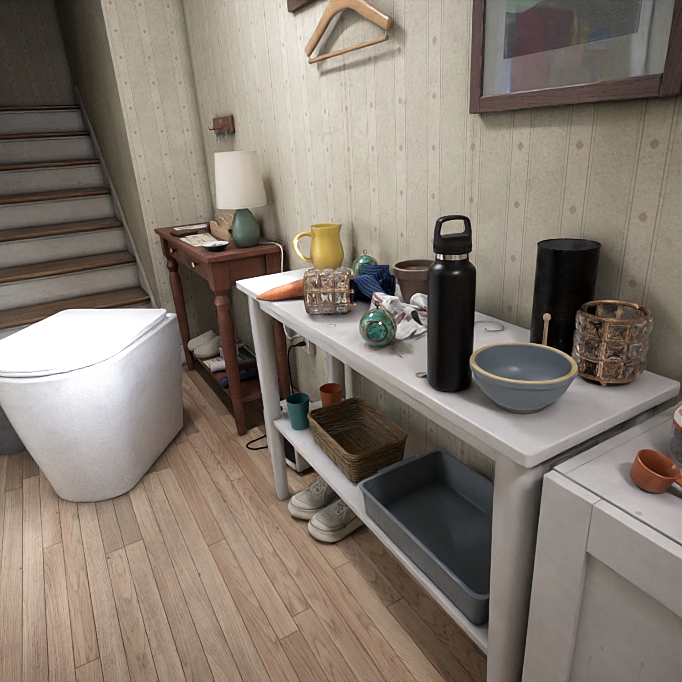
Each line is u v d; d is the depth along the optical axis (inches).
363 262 56.33
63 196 130.12
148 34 96.68
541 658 29.35
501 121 40.15
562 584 26.50
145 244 111.49
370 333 38.80
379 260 59.76
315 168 67.86
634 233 33.16
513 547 30.10
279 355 87.54
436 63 44.67
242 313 111.27
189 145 106.03
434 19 43.68
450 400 31.65
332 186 65.12
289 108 70.23
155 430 81.12
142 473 78.84
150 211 105.98
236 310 114.65
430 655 49.62
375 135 54.75
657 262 32.33
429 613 53.92
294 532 66.13
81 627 54.75
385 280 50.04
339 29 55.89
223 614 55.25
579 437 27.80
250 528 67.27
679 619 21.47
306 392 89.56
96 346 67.40
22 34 147.93
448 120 45.03
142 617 55.75
